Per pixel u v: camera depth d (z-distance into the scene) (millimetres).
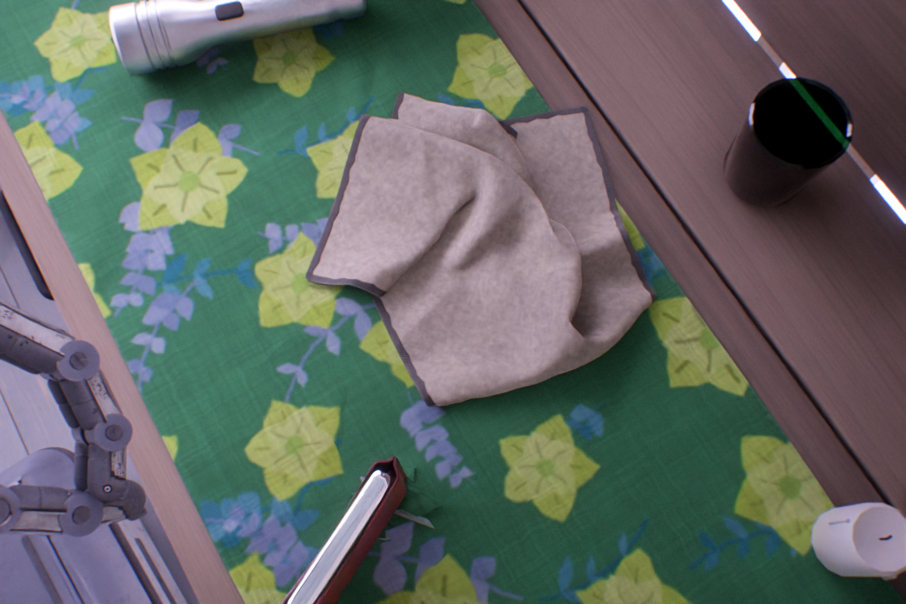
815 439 501
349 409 508
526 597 476
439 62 578
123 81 576
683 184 551
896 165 526
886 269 532
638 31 585
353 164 544
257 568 481
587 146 557
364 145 543
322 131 564
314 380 514
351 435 503
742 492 492
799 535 484
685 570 479
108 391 369
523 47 582
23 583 1074
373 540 463
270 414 508
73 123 567
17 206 551
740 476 494
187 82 575
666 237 540
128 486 367
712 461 497
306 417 507
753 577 478
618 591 477
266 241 541
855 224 542
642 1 592
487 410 507
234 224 544
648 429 503
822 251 536
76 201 550
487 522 487
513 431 504
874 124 525
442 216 529
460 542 484
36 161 559
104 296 531
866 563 433
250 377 515
